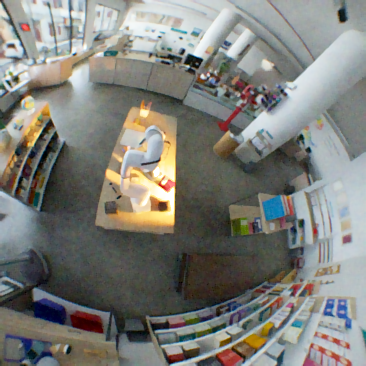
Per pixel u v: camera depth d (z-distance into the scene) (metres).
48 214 1.079
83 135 1.787
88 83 2.236
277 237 2.727
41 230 0.913
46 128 1.039
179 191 2.148
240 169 3.113
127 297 1.127
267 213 1.529
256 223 2.151
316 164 6.804
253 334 0.482
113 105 2.339
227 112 3.618
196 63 2.339
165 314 1.170
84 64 2.646
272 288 1.501
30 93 1.121
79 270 1.013
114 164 0.929
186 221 1.973
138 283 1.294
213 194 2.416
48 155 1.146
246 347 0.315
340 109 1.900
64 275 0.838
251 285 1.431
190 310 1.318
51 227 1.040
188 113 3.246
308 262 2.226
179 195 2.117
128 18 2.896
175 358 0.300
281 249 2.626
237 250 2.105
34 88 1.253
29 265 0.433
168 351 0.371
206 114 3.614
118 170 0.925
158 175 1.049
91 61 1.640
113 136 2.046
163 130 1.294
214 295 1.199
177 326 0.908
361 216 0.907
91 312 0.640
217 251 1.950
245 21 1.868
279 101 1.734
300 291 0.918
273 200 1.472
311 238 2.153
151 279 1.388
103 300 0.948
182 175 2.307
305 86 1.199
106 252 1.314
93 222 1.399
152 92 3.085
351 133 1.935
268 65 7.984
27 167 0.713
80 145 1.702
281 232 2.881
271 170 3.939
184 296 1.110
